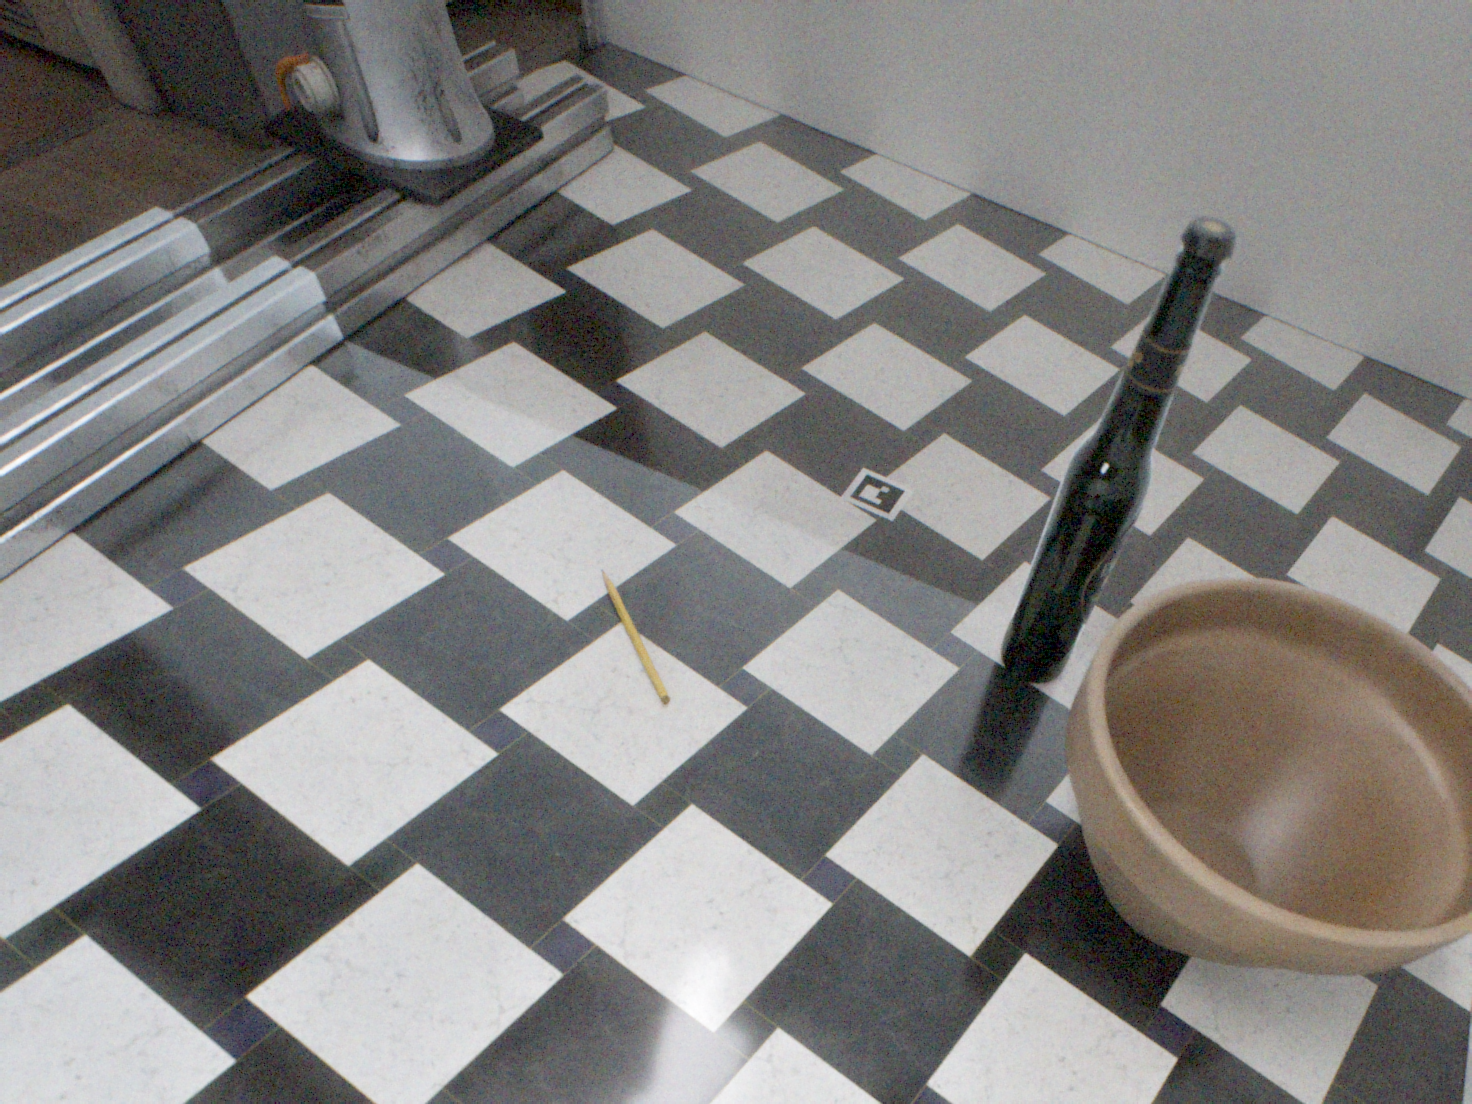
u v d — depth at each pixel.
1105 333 0.721
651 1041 0.397
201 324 0.499
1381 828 0.437
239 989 0.378
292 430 0.526
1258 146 0.683
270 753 0.430
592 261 0.650
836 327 0.663
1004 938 0.452
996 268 0.738
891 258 0.718
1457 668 0.606
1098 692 0.357
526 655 0.481
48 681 0.427
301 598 0.473
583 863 0.431
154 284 0.530
